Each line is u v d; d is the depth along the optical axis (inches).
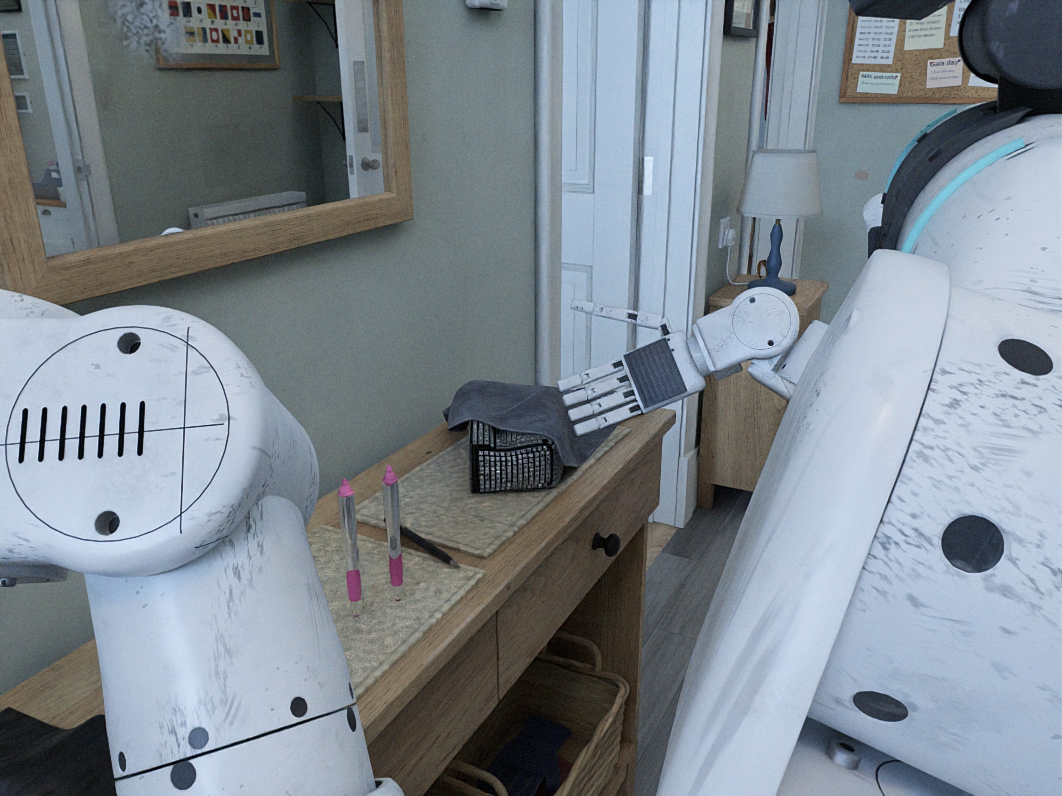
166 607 10.16
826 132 138.84
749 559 6.36
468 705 35.14
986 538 5.83
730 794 5.73
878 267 7.11
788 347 38.84
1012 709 5.94
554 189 60.68
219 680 9.96
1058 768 6.02
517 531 39.04
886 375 6.08
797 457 6.27
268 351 38.83
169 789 9.67
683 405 99.71
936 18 126.69
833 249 143.96
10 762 23.50
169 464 9.87
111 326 10.30
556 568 41.26
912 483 5.94
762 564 6.14
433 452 47.29
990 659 5.88
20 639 30.23
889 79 131.90
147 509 9.73
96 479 9.81
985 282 7.64
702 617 87.61
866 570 6.03
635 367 42.10
